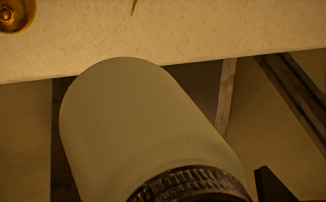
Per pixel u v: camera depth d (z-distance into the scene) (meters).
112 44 0.521
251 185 1.714
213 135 0.183
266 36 0.538
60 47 0.515
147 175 0.169
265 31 0.536
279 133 1.650
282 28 0.537
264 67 1.076
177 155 0.173
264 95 1.590
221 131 1.456
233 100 1.583
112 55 0.525
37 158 1.576
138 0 0.507
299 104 0.917
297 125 1.647
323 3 0.531
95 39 0.516
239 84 1.565
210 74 1.259
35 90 1.491
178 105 0.196
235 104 1.589
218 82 1.270
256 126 1.629
